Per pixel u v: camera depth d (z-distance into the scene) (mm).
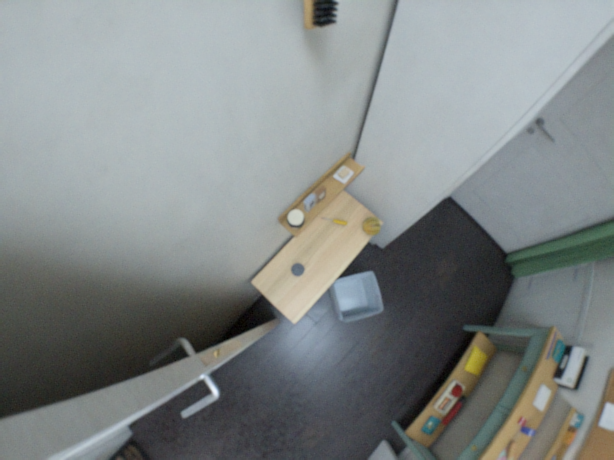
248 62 241
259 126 370
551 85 192
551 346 587
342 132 670
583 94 358
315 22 201
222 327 1244
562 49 125
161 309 520
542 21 117
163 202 312
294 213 766
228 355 458
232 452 1142
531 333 749
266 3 173
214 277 684
